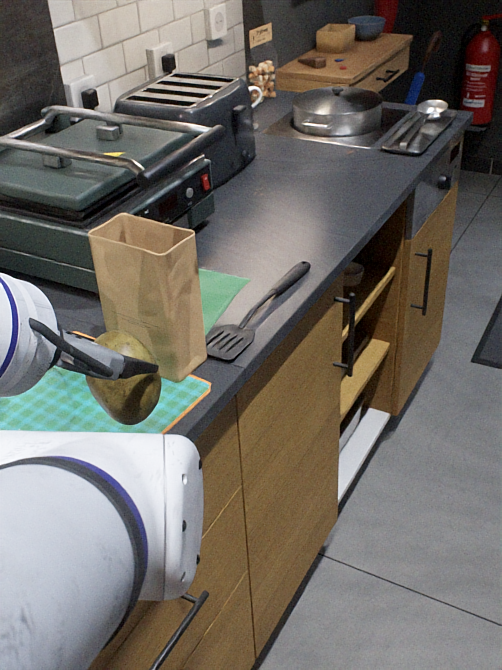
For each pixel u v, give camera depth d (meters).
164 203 1.394
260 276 1.384
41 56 1.574
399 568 1.921
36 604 0.248
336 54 2.655
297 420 1.476
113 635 0.356
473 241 3.356
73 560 0.289
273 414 1.357
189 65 2.086
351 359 1.552
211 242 1.506
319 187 1.706
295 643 1.760
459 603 1.828
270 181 1.747
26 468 0.350
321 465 1.685
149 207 1.356
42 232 1.302
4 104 1.518
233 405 1.197
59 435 0.464
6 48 1.489
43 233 1.302
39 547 0.273
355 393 1.912
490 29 3.589
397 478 2.181
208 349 1.182
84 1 1.673
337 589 1.878
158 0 1.900
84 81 1.696
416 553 1.957
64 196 1.241
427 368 2.606
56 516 0.303
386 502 2.107
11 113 1.539
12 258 1.381
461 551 1.956
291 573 1.679
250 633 1.531
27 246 1.342
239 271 1.404
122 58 1.832
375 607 1.830
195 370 1.155
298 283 1.357
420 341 2.266
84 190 1.251
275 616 1.650
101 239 1.056
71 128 1.516
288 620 1.811
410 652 1.727
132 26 1.835
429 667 1.695
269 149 1.918
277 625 1.802
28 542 0.270
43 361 0.571
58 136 1.480
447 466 2.212
